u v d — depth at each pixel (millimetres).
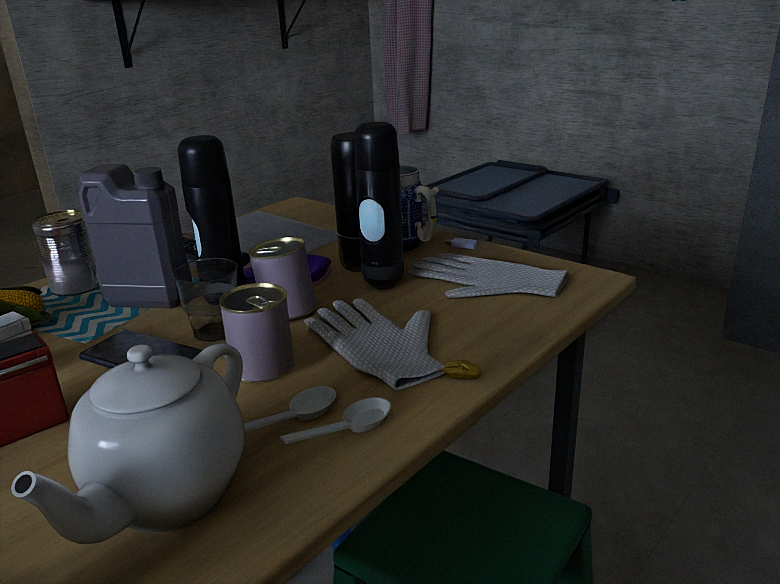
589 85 2727
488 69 3003
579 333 867
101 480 502
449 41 3084
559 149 2912
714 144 2495
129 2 2418
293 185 3230
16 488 440
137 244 895
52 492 452
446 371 740
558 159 2932
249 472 616
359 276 1022
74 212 1011
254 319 722
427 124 3331
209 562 521
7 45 2223
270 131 3045
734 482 1644
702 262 2677
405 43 3062
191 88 2690
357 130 884
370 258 942
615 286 954
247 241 1180
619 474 1686
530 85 2897
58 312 942
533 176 2764
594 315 891
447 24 3060
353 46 3305
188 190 854
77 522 473
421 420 680
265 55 2922
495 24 2904
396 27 3160
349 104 3381
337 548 899
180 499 517
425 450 642
